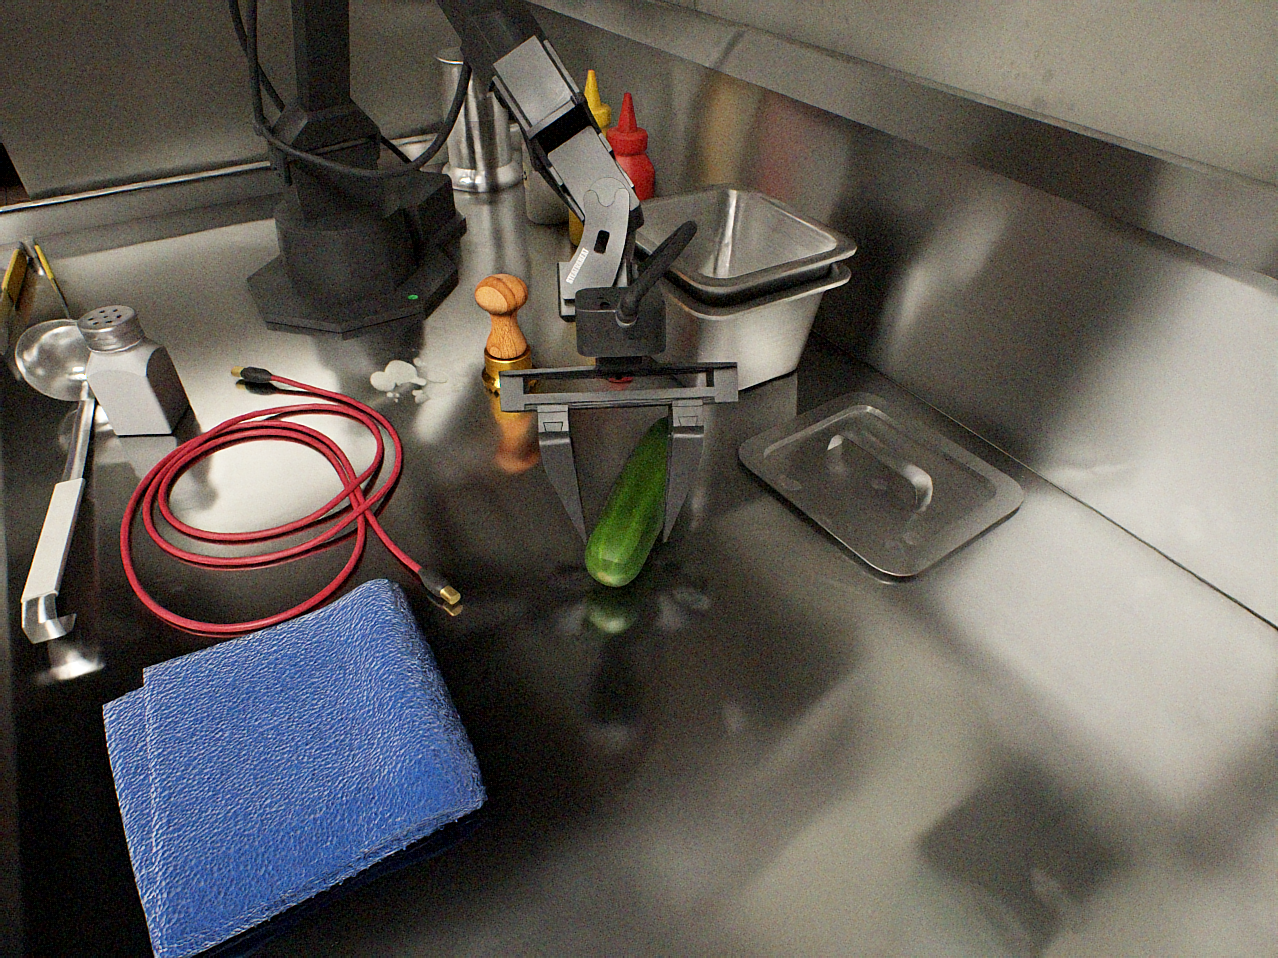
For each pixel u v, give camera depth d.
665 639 0.480
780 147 0.722
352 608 0.458
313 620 0.457
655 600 0.503
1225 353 0.466
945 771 0.417
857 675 0.462
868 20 0.625
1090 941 0.354
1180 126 0.467
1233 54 0.432
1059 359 0.559
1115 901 0.367
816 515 0.560
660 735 0.430
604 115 0.816
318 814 0.371
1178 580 0.525
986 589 0.516
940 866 0.378
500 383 0.481
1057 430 0.581
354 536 0.542
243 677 0.426
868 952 0.349
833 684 0.457
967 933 0.356
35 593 0.458
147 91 0.916
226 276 0.835
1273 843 0.389
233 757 0.392
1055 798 0.406
